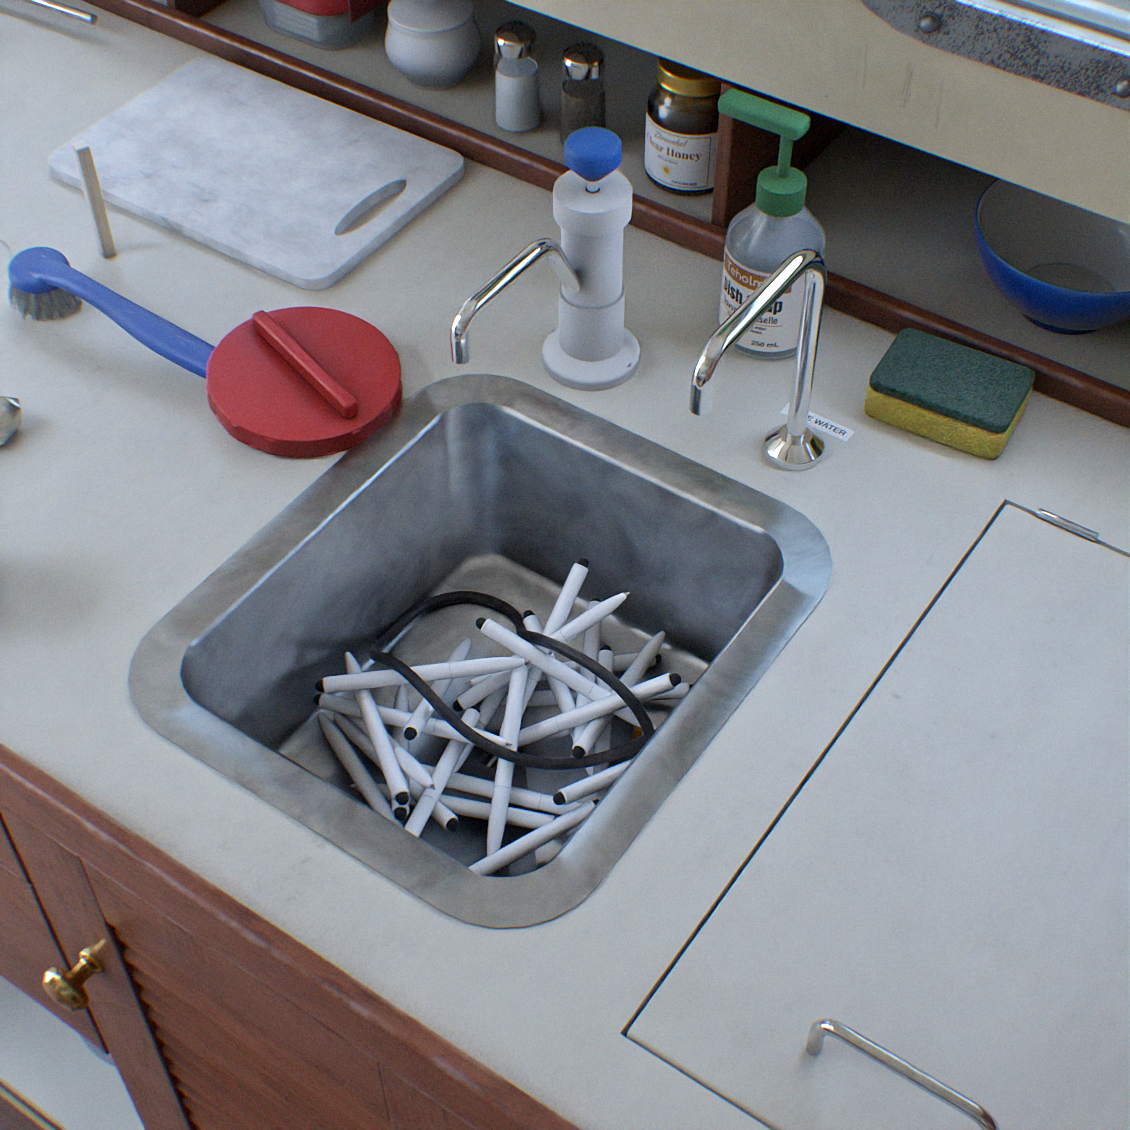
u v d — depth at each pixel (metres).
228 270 1.220
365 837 0.890
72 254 1.233
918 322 1.149
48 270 1.159
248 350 1.121
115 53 1.419
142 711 0.947
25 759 0.907
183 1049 1.090
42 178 1.297
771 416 1.113
